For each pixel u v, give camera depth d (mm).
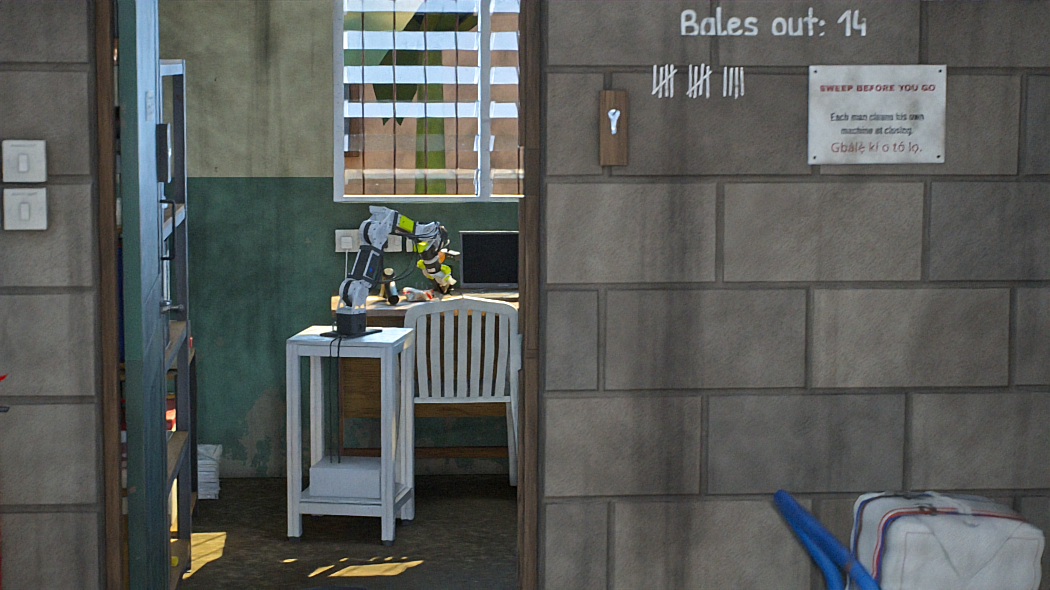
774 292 4388
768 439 4426
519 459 4473
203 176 7856
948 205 4402
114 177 4333
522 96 4380
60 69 4195
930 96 4366
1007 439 4478
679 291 4369
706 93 4325
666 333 4377
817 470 4445
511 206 7983
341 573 6524
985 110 4386
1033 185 4415
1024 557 3919
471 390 7362
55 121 4203
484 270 7734
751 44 4321
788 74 4338
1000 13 4364
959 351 4443
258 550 6824
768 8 4315
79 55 4191
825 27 4332
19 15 4170
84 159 4217
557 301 4347
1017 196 4414
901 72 4354
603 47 4292
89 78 4203
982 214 4412
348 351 6833
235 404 7972
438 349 7301
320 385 7192
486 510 7443
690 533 4434
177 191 6433
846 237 4389
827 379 4423
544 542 4409
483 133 7967
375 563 6655
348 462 7066
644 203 4339
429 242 7279
